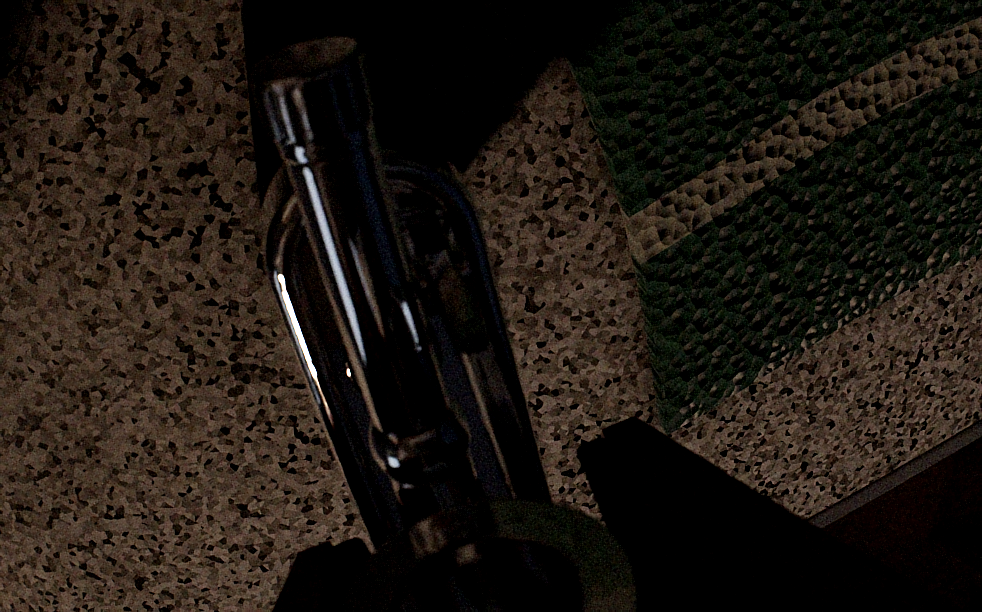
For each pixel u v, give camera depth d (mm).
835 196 143
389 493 65
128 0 98
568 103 125
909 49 139
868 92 139
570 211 131
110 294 110
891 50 138
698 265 138
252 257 116
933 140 146
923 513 1667
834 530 1591
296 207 54
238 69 106
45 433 112
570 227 132
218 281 115
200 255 113
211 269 114
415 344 50
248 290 117
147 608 128
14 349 106
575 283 136
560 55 122
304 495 132
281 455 128
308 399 127
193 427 121
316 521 134
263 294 118
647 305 138
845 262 148
